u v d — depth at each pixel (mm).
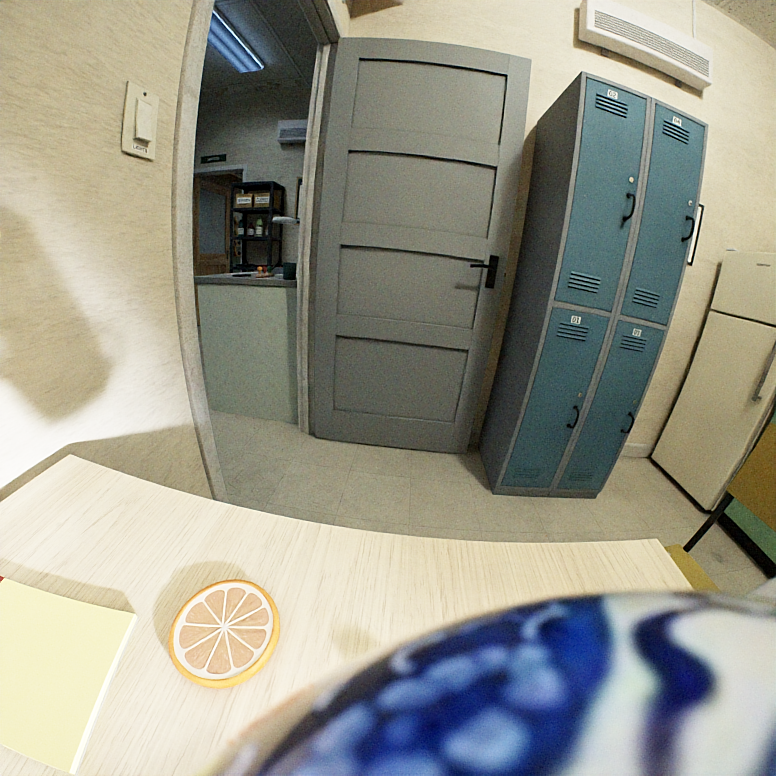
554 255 975
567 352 1075
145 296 424
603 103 724
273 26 1538
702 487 1230
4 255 187
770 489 378
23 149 169
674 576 211
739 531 998
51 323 264
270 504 1155
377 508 1222
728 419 1136
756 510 393
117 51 220
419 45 915
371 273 1328
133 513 227
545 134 1026
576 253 938
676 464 1450
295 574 211
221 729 102
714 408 1234
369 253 1294
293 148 2794
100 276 328
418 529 1135
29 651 89
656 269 924
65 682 86
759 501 393
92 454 343
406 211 1219
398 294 1359
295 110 2624
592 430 1195
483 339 1406
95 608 135
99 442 356
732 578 812
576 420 1132
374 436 1634
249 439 1559
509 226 1206
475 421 1730
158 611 155
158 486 266
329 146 1106
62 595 136
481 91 996
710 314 1292
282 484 1279
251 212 3061
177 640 137
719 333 1229
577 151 805
